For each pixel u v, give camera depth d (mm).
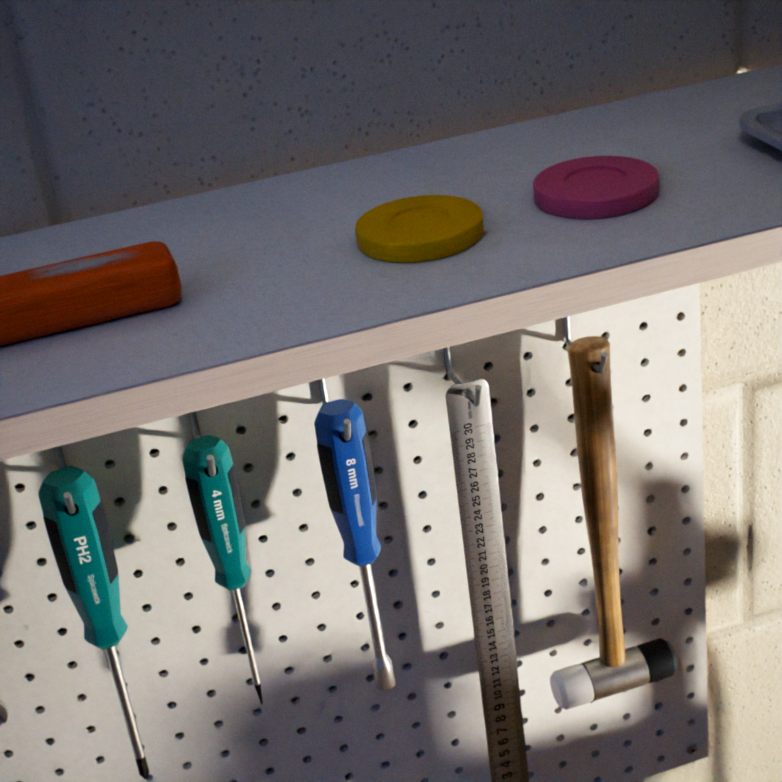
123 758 890
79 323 617
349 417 781
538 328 845
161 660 867
